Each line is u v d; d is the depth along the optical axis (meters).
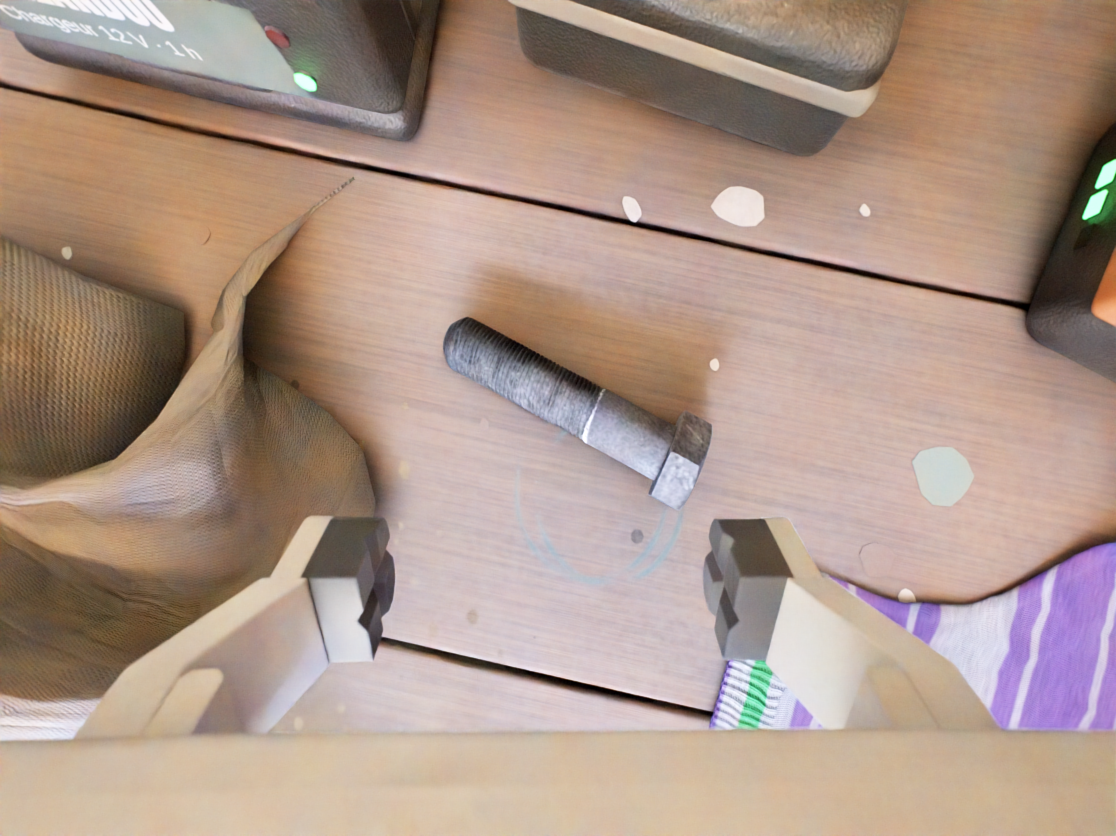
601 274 0.176
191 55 0.151
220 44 0.143
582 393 0.157
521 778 0.053
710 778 0.053
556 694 0.172
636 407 0.159
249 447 0.149
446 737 0.057
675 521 0.173
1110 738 0.059
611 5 0.141
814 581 0.089
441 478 0.175
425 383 0.176
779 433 0.174
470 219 0.177
